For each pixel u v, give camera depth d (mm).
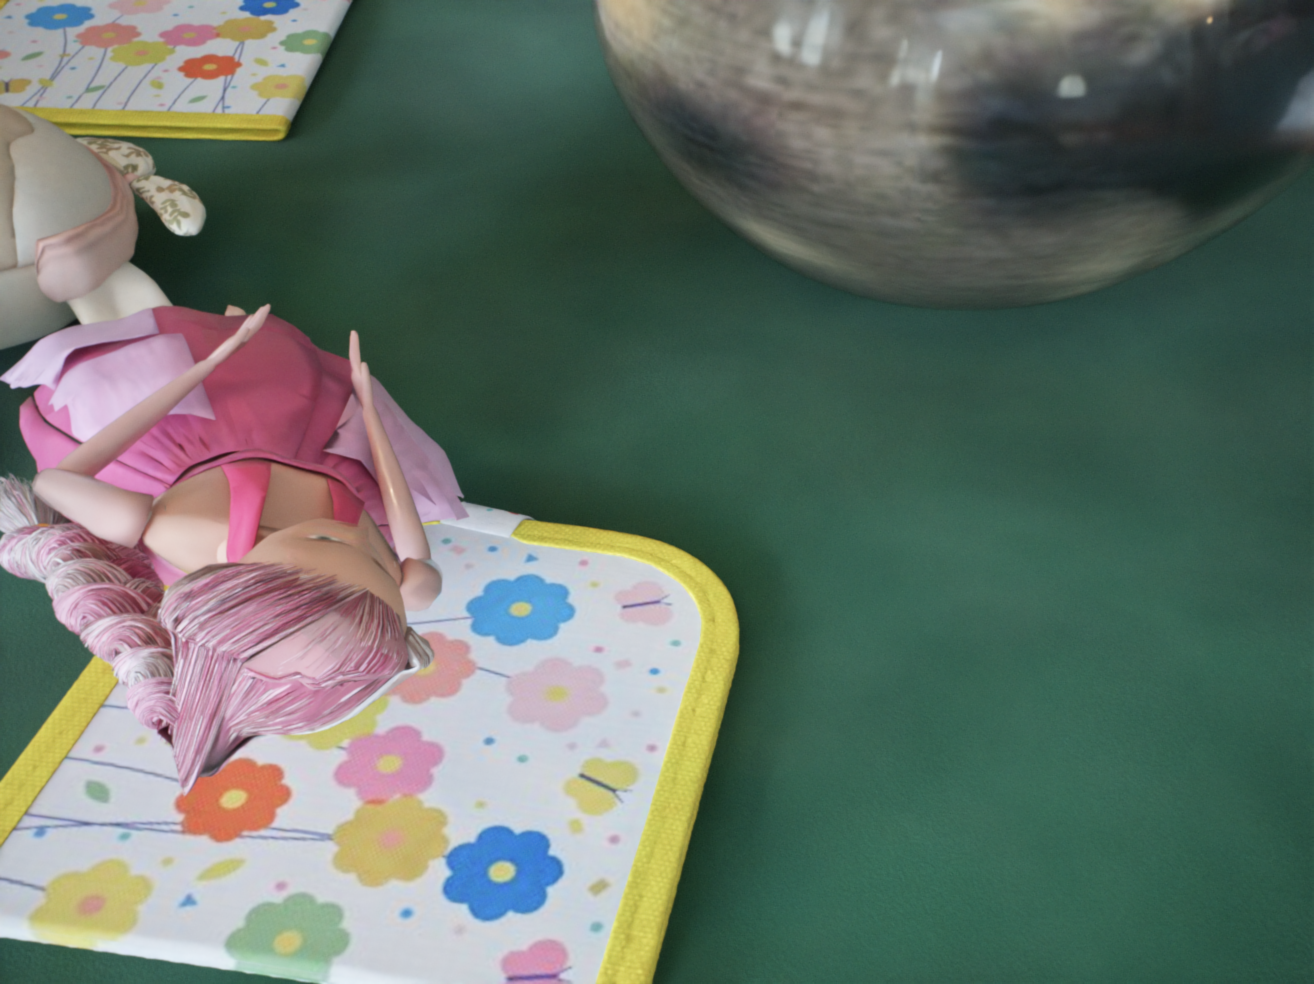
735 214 457
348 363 399
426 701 371
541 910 326
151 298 477
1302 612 396
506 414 468
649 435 459
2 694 387
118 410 328
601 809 345
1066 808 351
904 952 324
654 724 363
